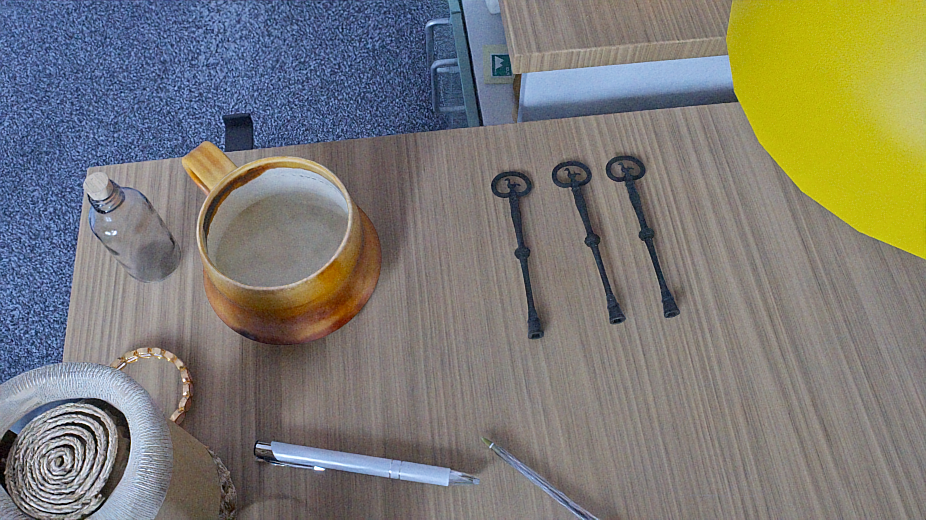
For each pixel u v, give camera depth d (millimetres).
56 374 334
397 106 1539
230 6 1672
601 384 490
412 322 511
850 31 184
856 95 186
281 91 1554
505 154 574
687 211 550
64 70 1592
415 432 476
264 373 495
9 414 323
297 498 457
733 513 451
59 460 323
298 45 1614
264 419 480
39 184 1458
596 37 576
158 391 489
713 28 580
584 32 579
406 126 1511
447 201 555
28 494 315
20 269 1366
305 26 1638
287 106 1538
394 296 520
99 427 330
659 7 591
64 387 334
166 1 1683
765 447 469
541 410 482
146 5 1677
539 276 526
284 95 1549
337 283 456
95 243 541
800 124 207
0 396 324
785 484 459
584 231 543
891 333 504
